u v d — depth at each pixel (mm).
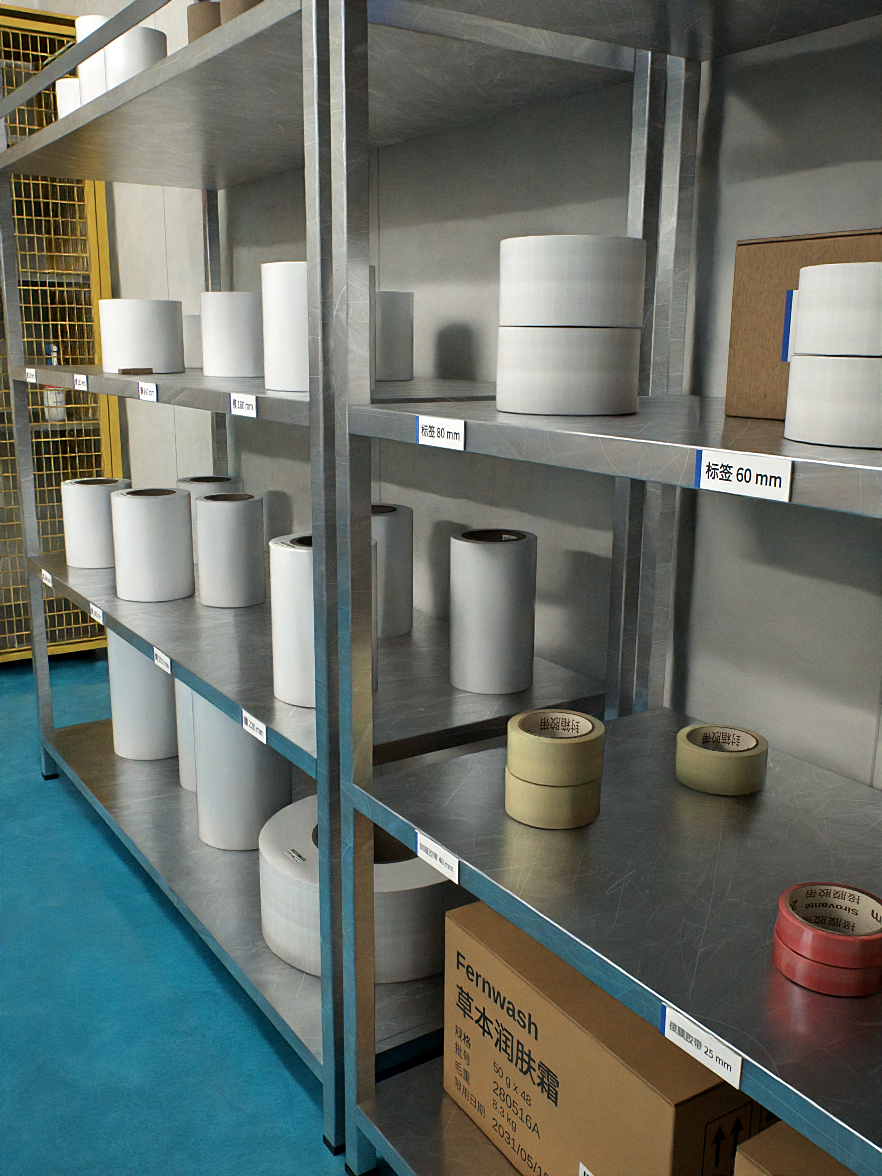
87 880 2139
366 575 1204
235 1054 1627
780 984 867
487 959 1247
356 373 1147
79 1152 1430
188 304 2889
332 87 1093
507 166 1713
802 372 768
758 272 979
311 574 1453
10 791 2550
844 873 1048
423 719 1457
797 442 778
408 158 1941
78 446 3757
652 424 928
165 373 1997
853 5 1093
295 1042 1490
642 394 1460
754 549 1395
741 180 1340
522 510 1790
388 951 1589
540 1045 1172
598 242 980
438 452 1977
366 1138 1372
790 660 1369
